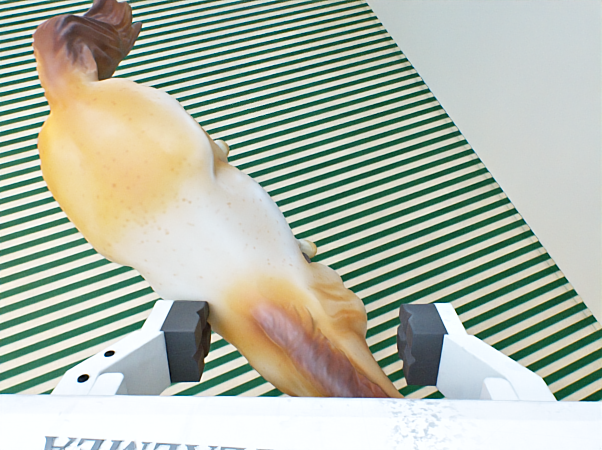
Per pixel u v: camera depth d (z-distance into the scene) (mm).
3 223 474
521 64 461
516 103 484
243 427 80
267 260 139
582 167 434
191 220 129
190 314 127
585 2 380
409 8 602
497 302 478
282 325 129
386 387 126
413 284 480
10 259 457
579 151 431
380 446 77
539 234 514
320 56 631
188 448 76
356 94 603
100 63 163
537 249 512
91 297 445
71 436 78
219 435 78
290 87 599
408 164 554
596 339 468
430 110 600
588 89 403
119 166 124
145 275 137
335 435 79
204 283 134
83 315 436
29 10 626
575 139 431
